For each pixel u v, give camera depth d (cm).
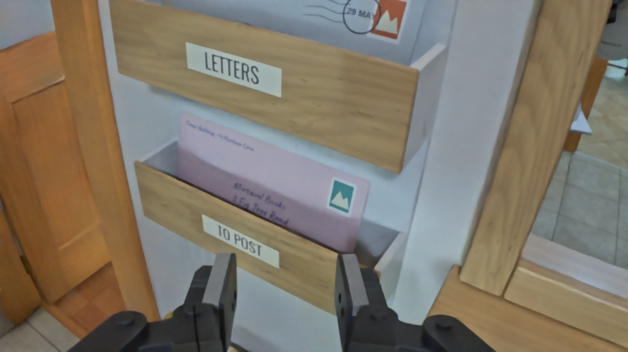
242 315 66.3
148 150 58.6
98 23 51.5
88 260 185.2
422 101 31.3
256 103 36.0
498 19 30.5
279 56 32.8
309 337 60.3
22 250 157.3
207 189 51.4
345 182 43.0
